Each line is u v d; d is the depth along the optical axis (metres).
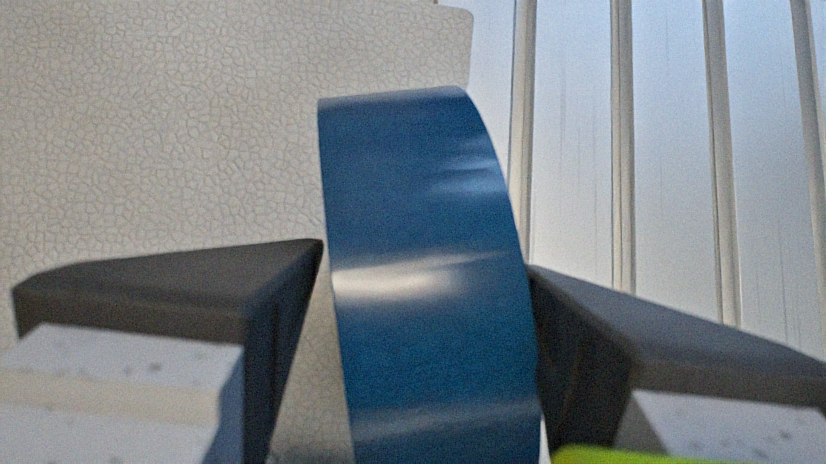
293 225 0.216
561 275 0.110
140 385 0.052
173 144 0.220
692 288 0.228
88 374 0.052
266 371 0.077
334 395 0.203
